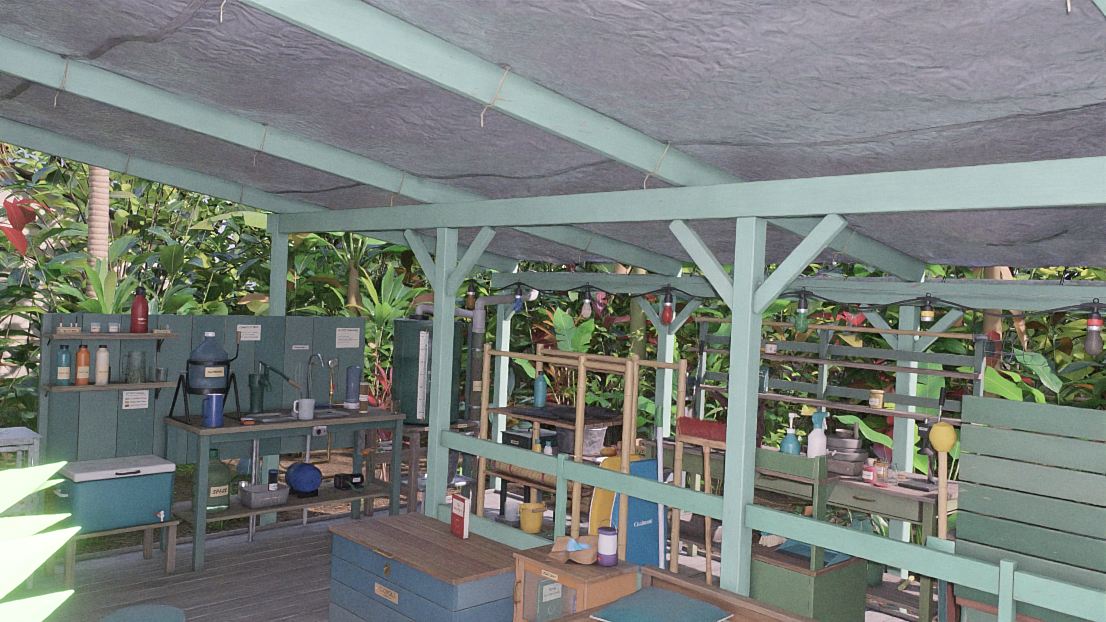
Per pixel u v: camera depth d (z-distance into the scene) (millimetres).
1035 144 2944
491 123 3656
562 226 5923
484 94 3080
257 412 6211
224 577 5499
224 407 6270
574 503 4399
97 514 5244
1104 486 2758
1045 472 2874
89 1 2918
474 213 4891
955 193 3014
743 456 3590
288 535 6440
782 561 3571
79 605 4970
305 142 4639
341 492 6526
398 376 6882
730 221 4860
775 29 2343
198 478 5583
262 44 3031
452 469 6886
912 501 4701
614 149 3538
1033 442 2901
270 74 3353
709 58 2545
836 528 3319
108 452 5770
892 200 3170
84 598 5077
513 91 3169
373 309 10856
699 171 3914
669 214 3898
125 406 5822
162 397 5981
